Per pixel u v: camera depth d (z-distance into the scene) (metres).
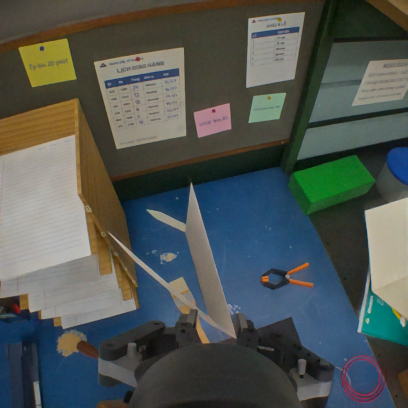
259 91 0.617
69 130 0.528
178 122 0.630
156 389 0.097
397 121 0.810
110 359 0.158
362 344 0.615
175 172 0.814
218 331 0.643
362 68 0.611
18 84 0.453
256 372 0.105
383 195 0.813
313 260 0.726
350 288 0.686
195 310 0.249
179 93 0.570
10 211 0.444
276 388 0.099
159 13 0.427
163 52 0.489
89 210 0.413
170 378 0.101
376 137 0.850
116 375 0.156
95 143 0.574
